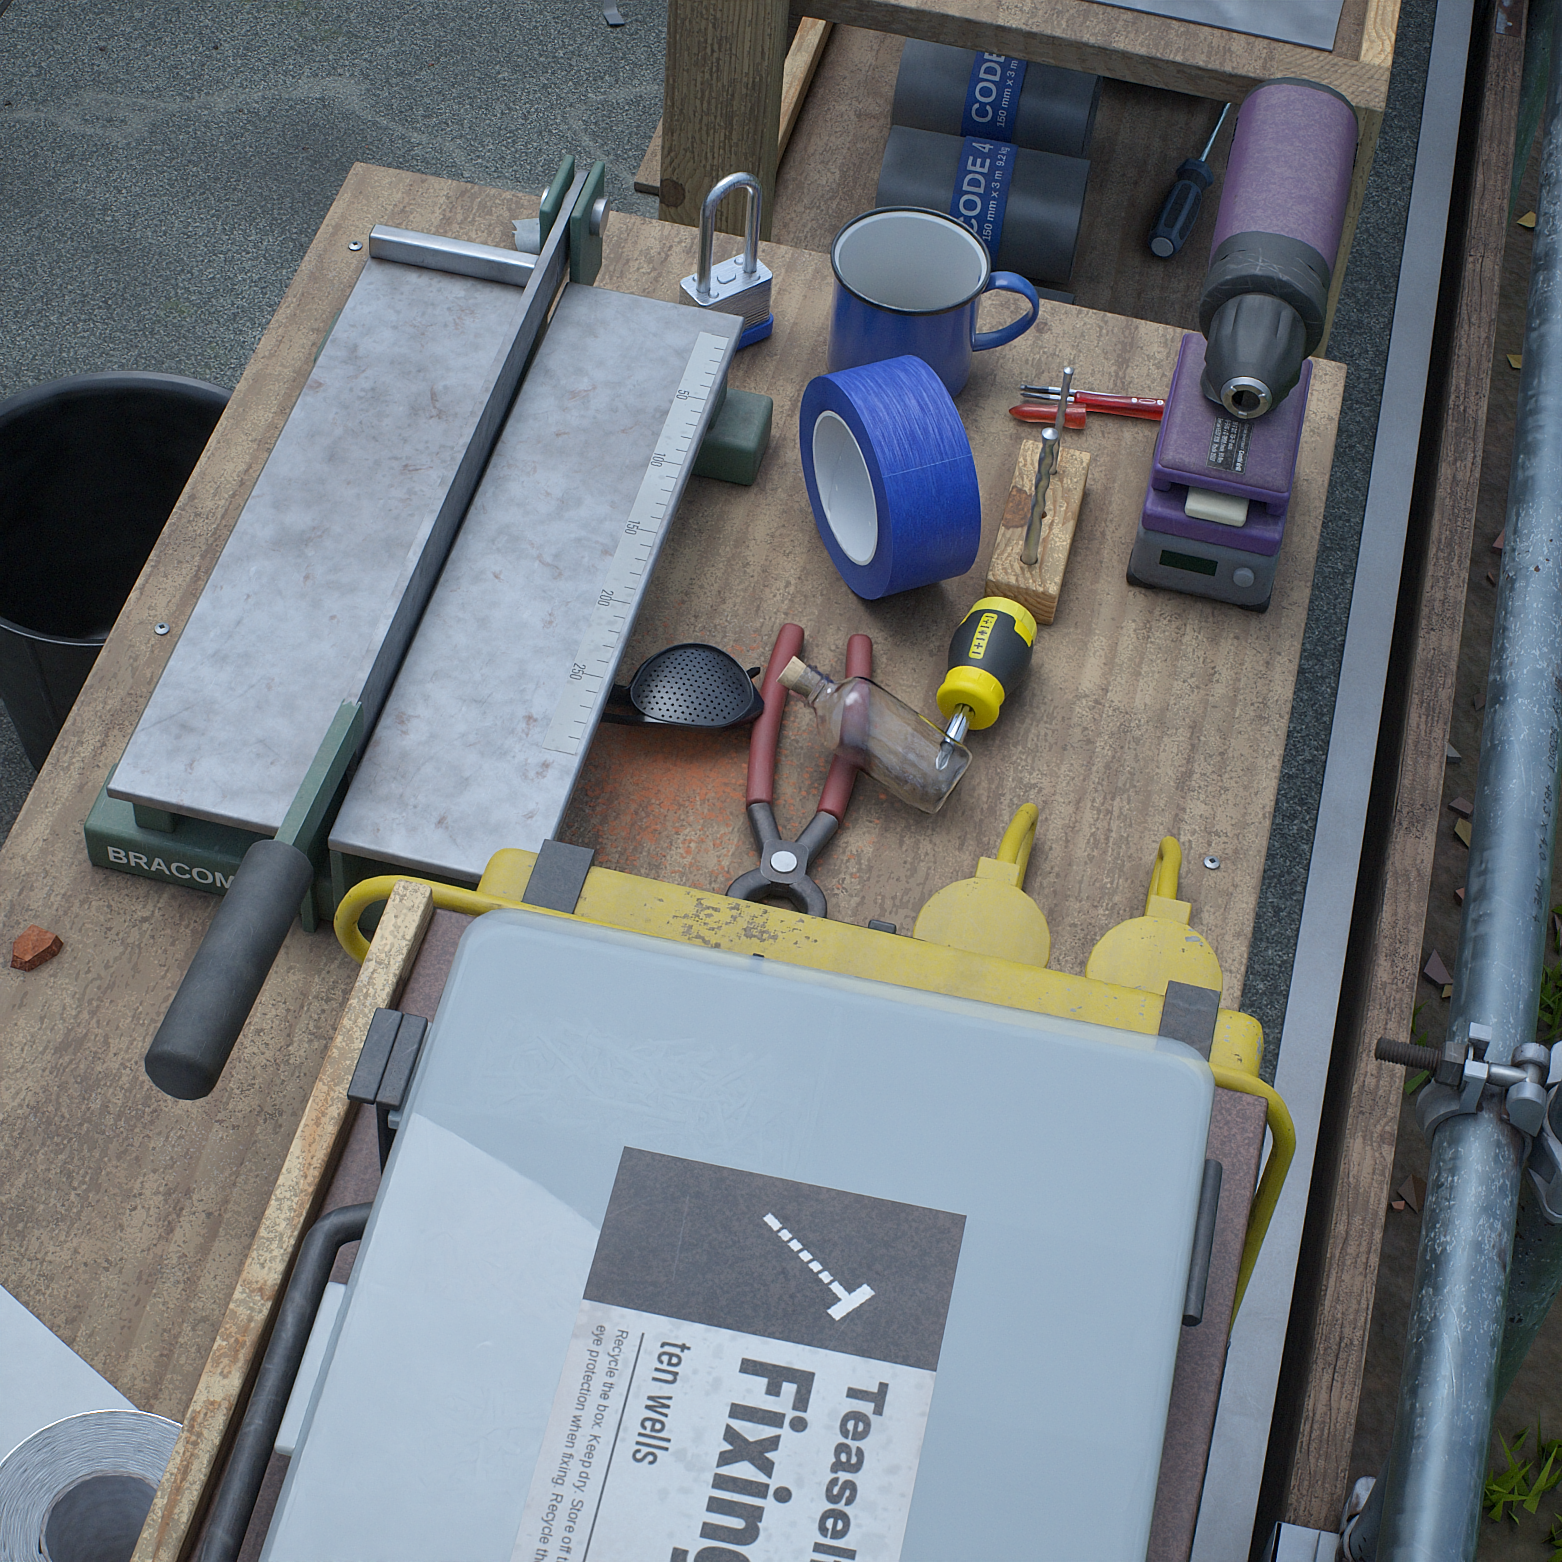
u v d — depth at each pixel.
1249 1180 1.067
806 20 2.495
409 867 1.422
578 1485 0.906
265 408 1.704
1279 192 1.476
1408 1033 2.308
